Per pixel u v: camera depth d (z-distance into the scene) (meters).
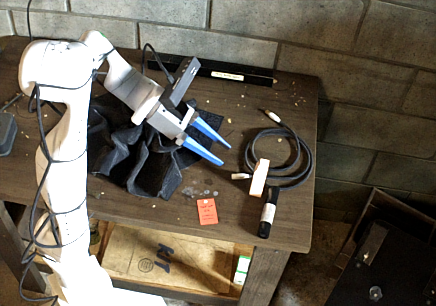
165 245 1.804
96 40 1.065
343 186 1.973
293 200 1.295
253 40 1.479
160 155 1.343
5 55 1.527
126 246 1.792
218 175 1.324
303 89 1.509
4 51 1.537
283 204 1.287
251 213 1.268
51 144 0.866
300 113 1.457
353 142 1.763
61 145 0.853
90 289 1.252
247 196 1.294
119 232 1.821
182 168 1.324
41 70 0.752
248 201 1.286
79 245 1.047
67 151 0.858
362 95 1.580
